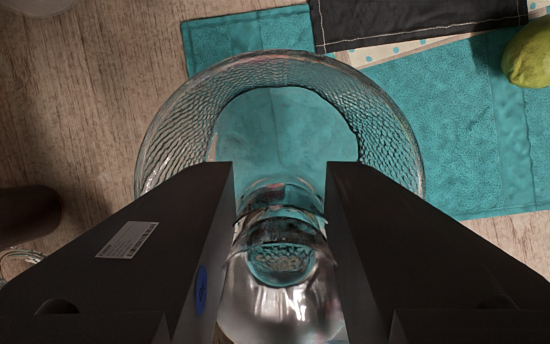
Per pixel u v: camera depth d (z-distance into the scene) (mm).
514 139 318
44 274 62
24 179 335
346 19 312
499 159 319
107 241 72
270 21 319
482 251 69
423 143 320
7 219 267
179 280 60
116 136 331
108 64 328
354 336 71
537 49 266
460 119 319
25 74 330
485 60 316
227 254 101
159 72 327
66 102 331
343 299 84
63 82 330
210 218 80
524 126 317
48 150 333
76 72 329
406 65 318
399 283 60
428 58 317
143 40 326
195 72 323
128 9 325
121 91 329
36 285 59
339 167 109
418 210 84
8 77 331
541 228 325
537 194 320
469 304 56
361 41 313
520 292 58
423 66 317
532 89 316
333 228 100
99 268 63
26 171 335
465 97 318
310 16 318
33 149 333
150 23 325
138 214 82
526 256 327
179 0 324
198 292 64
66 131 332
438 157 321
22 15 328
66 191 335
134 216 81
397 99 319
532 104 316
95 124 331
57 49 328
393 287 59
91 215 335
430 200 323
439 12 310
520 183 320
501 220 326
